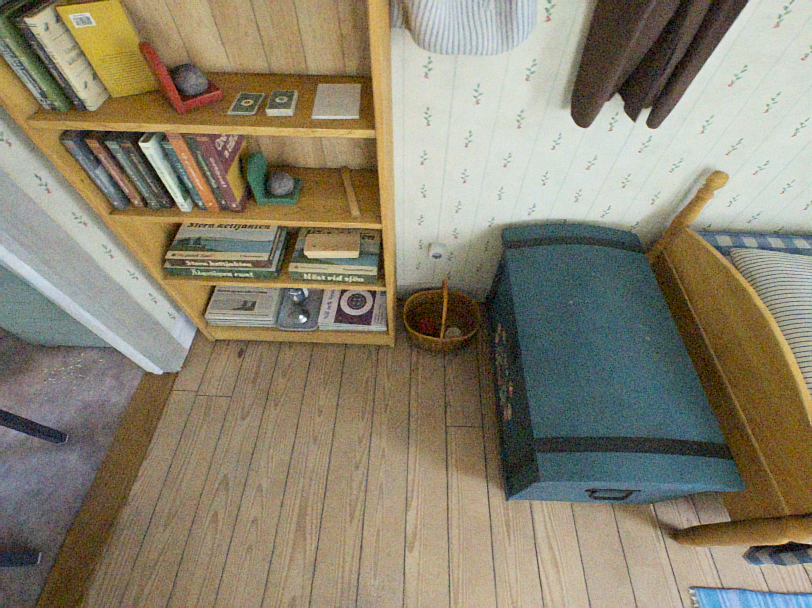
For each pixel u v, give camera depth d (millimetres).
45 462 1381
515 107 1048
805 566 1230
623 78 909
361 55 928
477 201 1326
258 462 1390
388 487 1347
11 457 1389
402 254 1569
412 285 1723
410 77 992
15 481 1344
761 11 851
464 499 1329
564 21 879
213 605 1156
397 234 1473
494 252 1541
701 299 1199
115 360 1614
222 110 866
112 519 1276
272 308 1570
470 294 1764
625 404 971
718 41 858
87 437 1433
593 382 1009
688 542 1206
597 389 997
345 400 1527
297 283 1311
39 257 992
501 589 1186
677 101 967
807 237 1338
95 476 1356
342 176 1155
